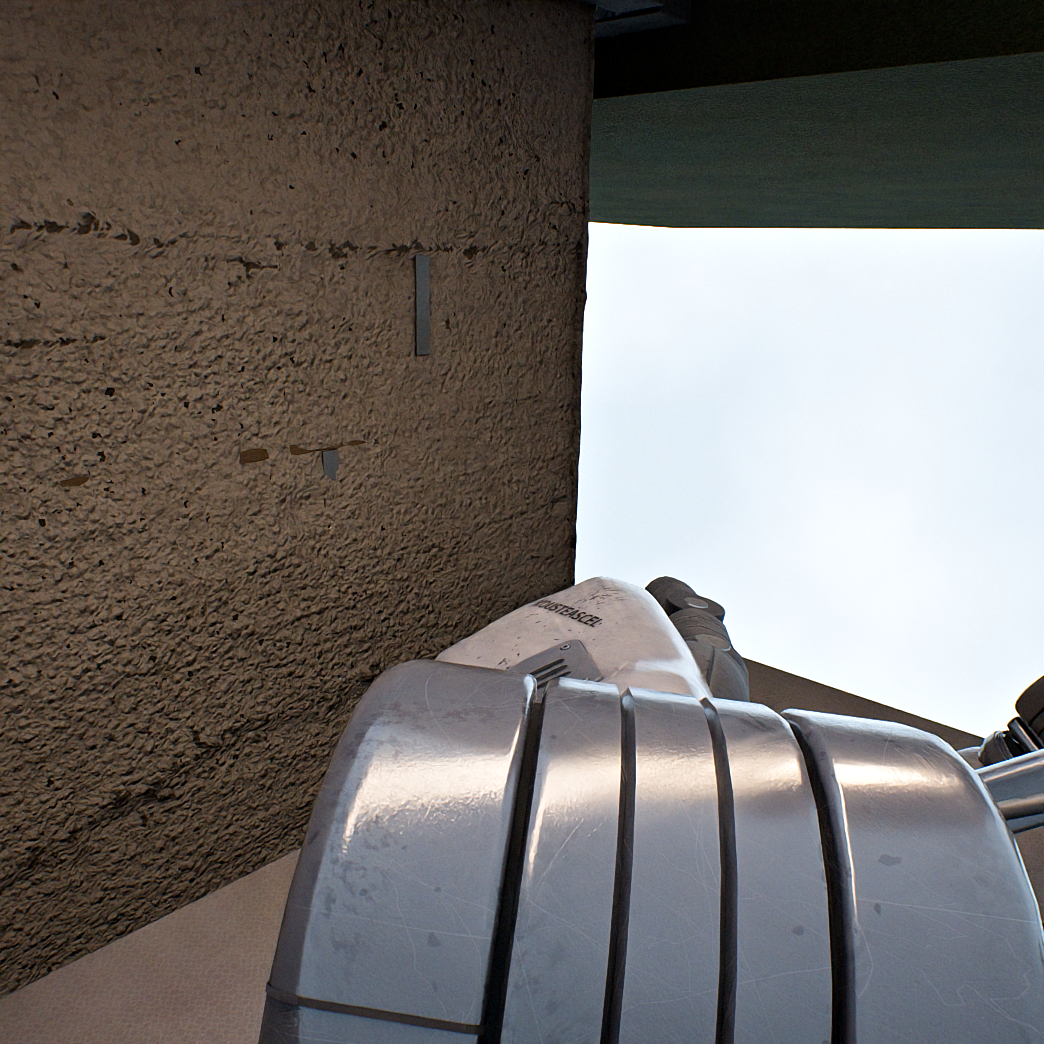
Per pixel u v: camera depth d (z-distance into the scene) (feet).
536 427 5.645
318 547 4.581
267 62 3.890
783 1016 0.289
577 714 0.372
